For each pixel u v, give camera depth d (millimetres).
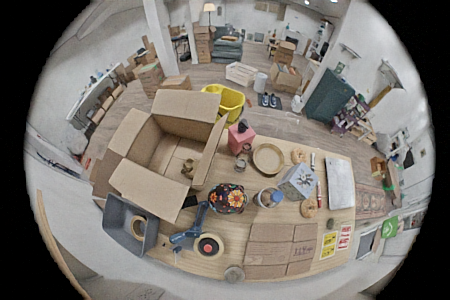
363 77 772
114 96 1792
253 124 1541
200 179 242
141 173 296
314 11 1420
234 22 2895
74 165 900
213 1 1491
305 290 188
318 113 1442
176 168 476
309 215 374
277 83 1795
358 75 808
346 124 1509
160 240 345
